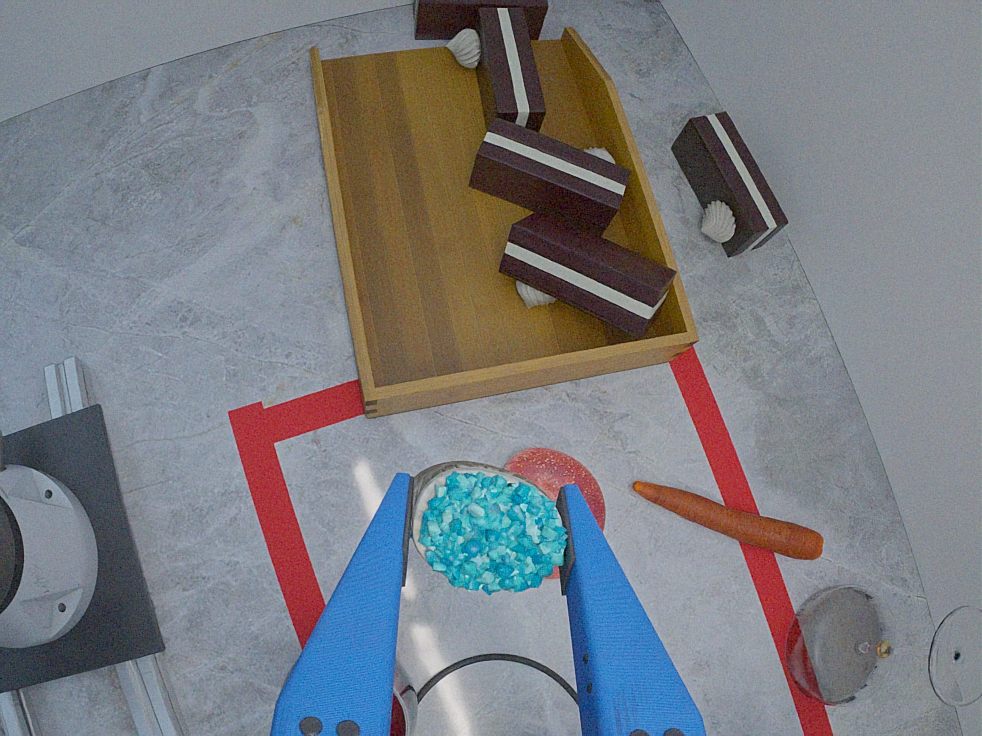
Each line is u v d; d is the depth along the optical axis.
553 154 0.551
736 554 0.550
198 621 0.471
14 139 0.538
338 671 0.136
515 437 0.546
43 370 0.468
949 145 0.422
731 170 0.584
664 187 0.629
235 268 0.543
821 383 0.604
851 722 0.527
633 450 0.559
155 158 0.556
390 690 0.137
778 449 0.580
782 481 0.573
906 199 0.481
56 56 0.504
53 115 0.551
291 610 0.485
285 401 0.524
